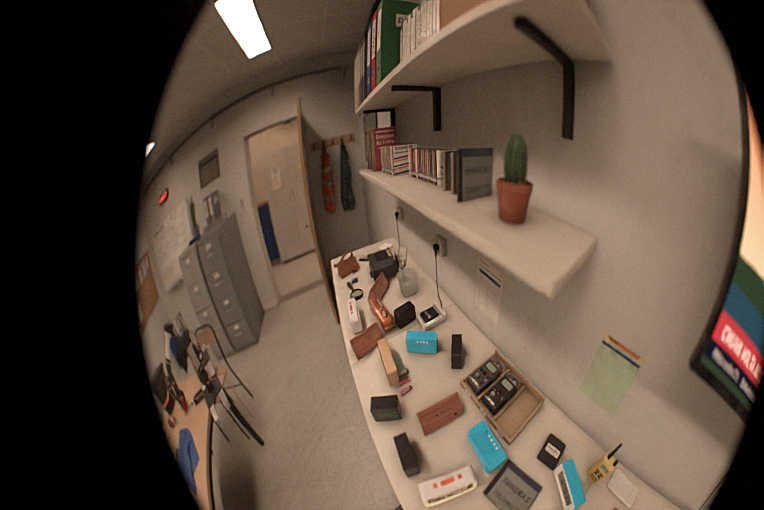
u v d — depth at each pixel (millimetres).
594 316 469
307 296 2541
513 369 728
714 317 96
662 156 235
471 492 422
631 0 137
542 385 687
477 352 839
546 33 253
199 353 469
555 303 581
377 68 681
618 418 407
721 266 128
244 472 534
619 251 380
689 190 191
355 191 2726
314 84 1825
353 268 1315
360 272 1317
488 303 873
